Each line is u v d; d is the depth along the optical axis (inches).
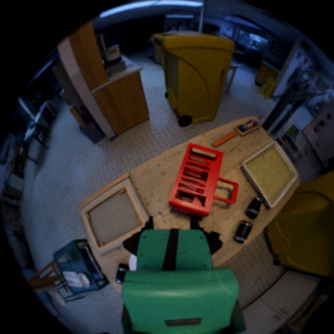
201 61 30.90
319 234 18.58
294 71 52.19
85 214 21.88
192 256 5.29
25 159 54.25
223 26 81.08
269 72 69.69
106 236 21.58
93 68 21.78
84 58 14.73
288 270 40.20
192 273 2.13
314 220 20.71
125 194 24.64
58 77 19.51
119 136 64.12
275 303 25.58
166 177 26.32
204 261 5.04
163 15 54.63
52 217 45.55
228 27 82.97
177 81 40.15
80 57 12.96
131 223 22.95
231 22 67.41
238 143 29.62
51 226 43.47
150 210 24.11
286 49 56.71
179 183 19.88
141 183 25.67
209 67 34.26
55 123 71.49
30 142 65.28
